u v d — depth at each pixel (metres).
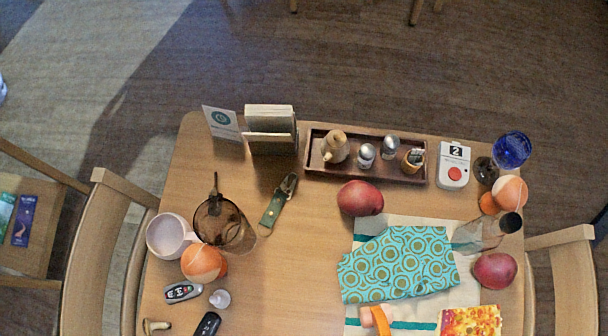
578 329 0.548
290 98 1.582
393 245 0.608
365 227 0.659
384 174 0.689
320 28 1.725
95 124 1.554
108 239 0.660
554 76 1.645
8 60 1.740
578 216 1.382
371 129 0.729
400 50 1.677
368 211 0.614
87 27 1.788
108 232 0.658
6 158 1.501
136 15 1.798
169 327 0.583
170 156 1.491
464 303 0.607
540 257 1.326
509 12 1.799
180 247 0.590
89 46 1.733
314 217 0.667
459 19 1.762
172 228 0.652
